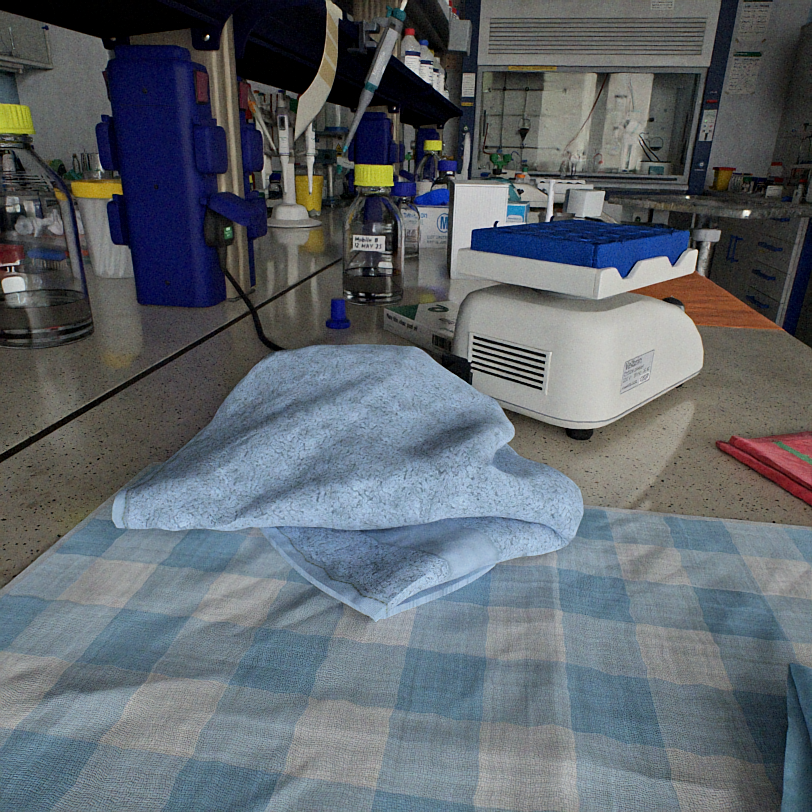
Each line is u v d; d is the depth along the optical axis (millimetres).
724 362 666
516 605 295
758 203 2661
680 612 295
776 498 399
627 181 4690
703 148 4495
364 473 329
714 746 228
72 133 3878
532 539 322
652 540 350
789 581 319
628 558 333
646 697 248
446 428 372
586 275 425
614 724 235
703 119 4423
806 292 3236
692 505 389
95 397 530
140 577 308
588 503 388
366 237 826
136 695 241
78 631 273
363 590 283
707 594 307
